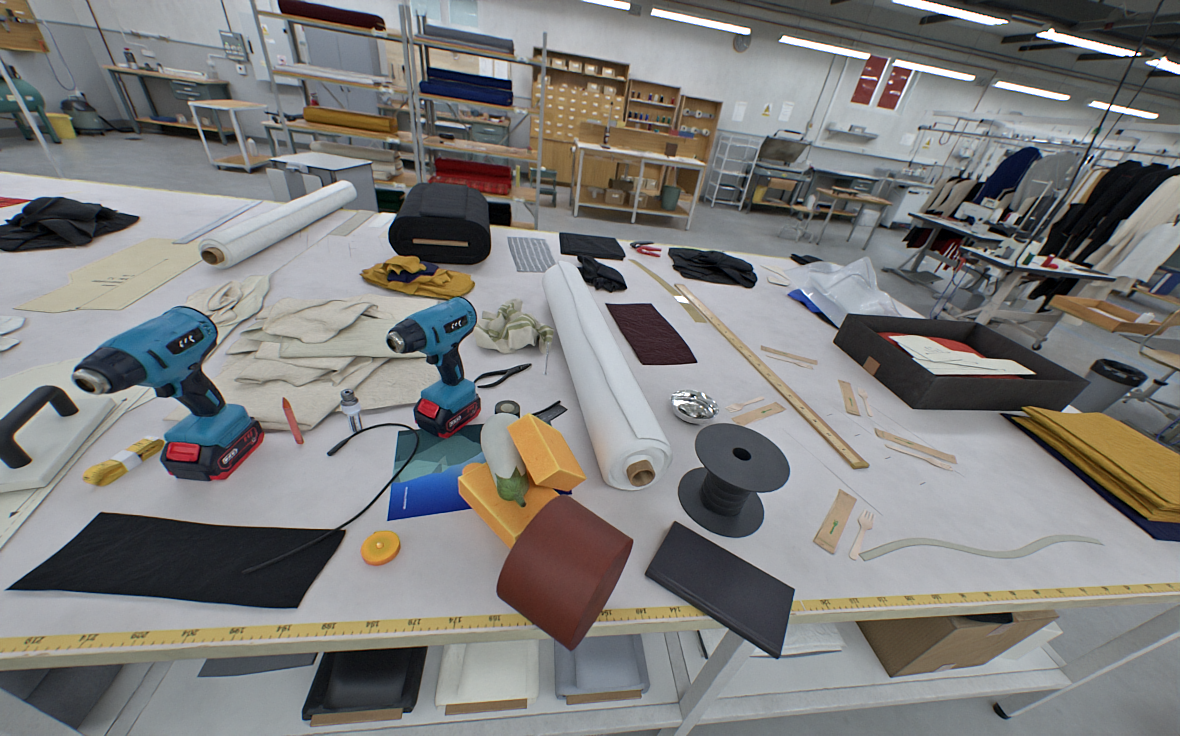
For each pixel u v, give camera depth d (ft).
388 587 1.827
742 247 19.368
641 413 2.401
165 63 21.114
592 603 1.556
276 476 2.214
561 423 2.885
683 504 2.426
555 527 1.622
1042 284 15.288
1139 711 4.704
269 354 2.839
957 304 13.876
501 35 21.921
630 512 2.342
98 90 20.929
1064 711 4.593
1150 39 17.634
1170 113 28.091
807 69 24.320
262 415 2.497
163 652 1.548
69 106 18.745
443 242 4.724
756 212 27.411
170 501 2.016
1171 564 2.590
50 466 2.009
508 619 1.786
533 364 3.445
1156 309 20.651
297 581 1.779
